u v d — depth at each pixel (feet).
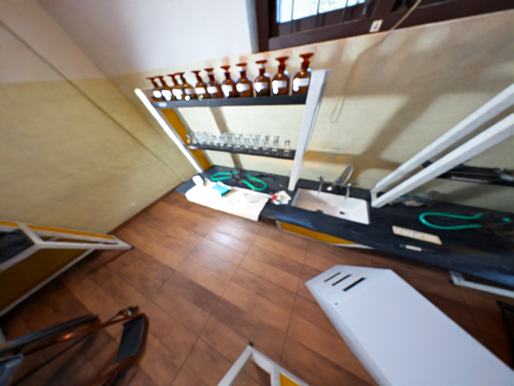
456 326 1.549
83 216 4.366
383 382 1.582
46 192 3.570
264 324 3.041
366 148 2.892
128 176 5.072
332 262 3.904
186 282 3.814
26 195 3.325
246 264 4.053
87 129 3.806
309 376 2.475
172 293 3.639
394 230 2.196
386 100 2.091
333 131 2.814
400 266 3.690
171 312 3.335
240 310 3.259
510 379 1.273
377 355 1.440
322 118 2.660
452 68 1.625
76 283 4.031
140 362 2.764
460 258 1.819
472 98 1.776
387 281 1.921
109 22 2.471
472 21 1.342
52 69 3.054
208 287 3.678
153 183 6.001
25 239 2.678
